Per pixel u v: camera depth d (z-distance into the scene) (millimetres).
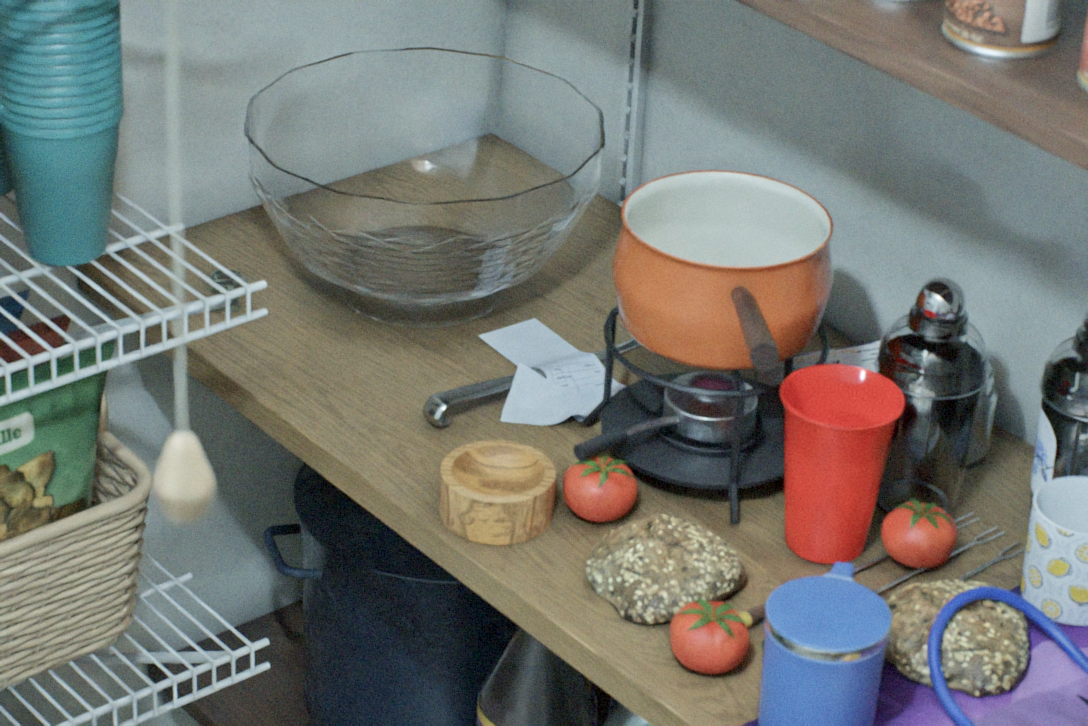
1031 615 1978
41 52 1954
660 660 1966
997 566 2091
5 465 2033
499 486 2121
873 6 1808
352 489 2176
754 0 1837
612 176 2612
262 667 2245
